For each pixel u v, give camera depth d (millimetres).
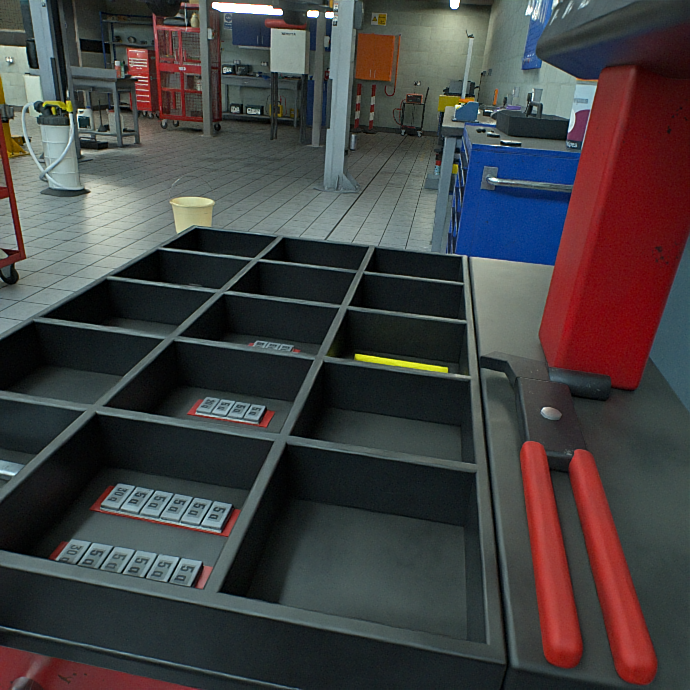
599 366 395
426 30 11311
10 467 336
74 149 4808
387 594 280
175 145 8160
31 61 5935
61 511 312
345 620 218
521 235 1886
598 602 234
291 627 218
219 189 5532
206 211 3768
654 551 263
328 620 218
